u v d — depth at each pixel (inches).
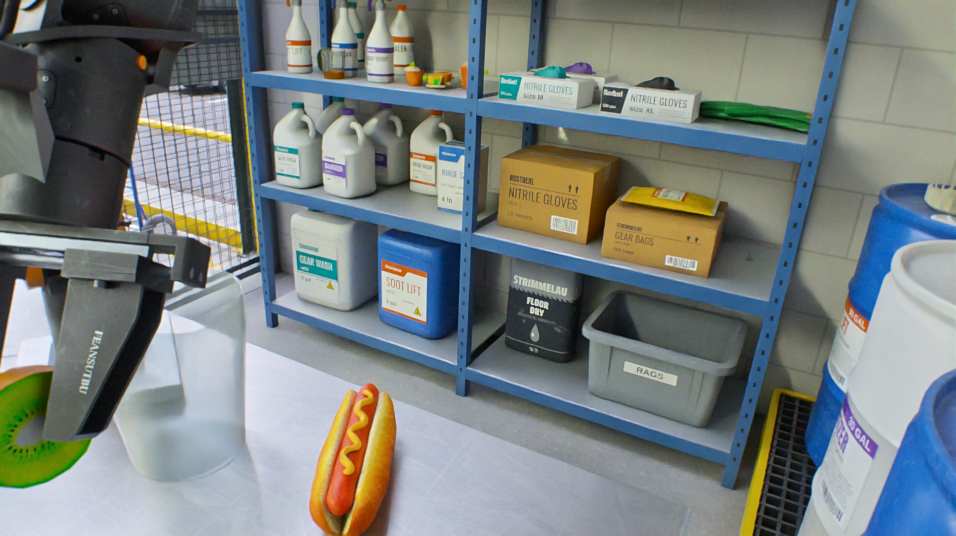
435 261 86.36
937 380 28.29
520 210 78.22
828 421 64.56
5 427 10.41
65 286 22.37
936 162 66.88
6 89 9.78
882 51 65.97
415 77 78.62
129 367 11.57
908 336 39.07
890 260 56.03
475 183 75.50
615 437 80.40
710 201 71.87
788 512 61.00
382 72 79.59
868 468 42.40
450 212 84.39
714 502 70.24
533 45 82.43
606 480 21.13
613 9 77.86
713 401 73.04
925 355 37.79
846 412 46.09
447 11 88.45
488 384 84.19
